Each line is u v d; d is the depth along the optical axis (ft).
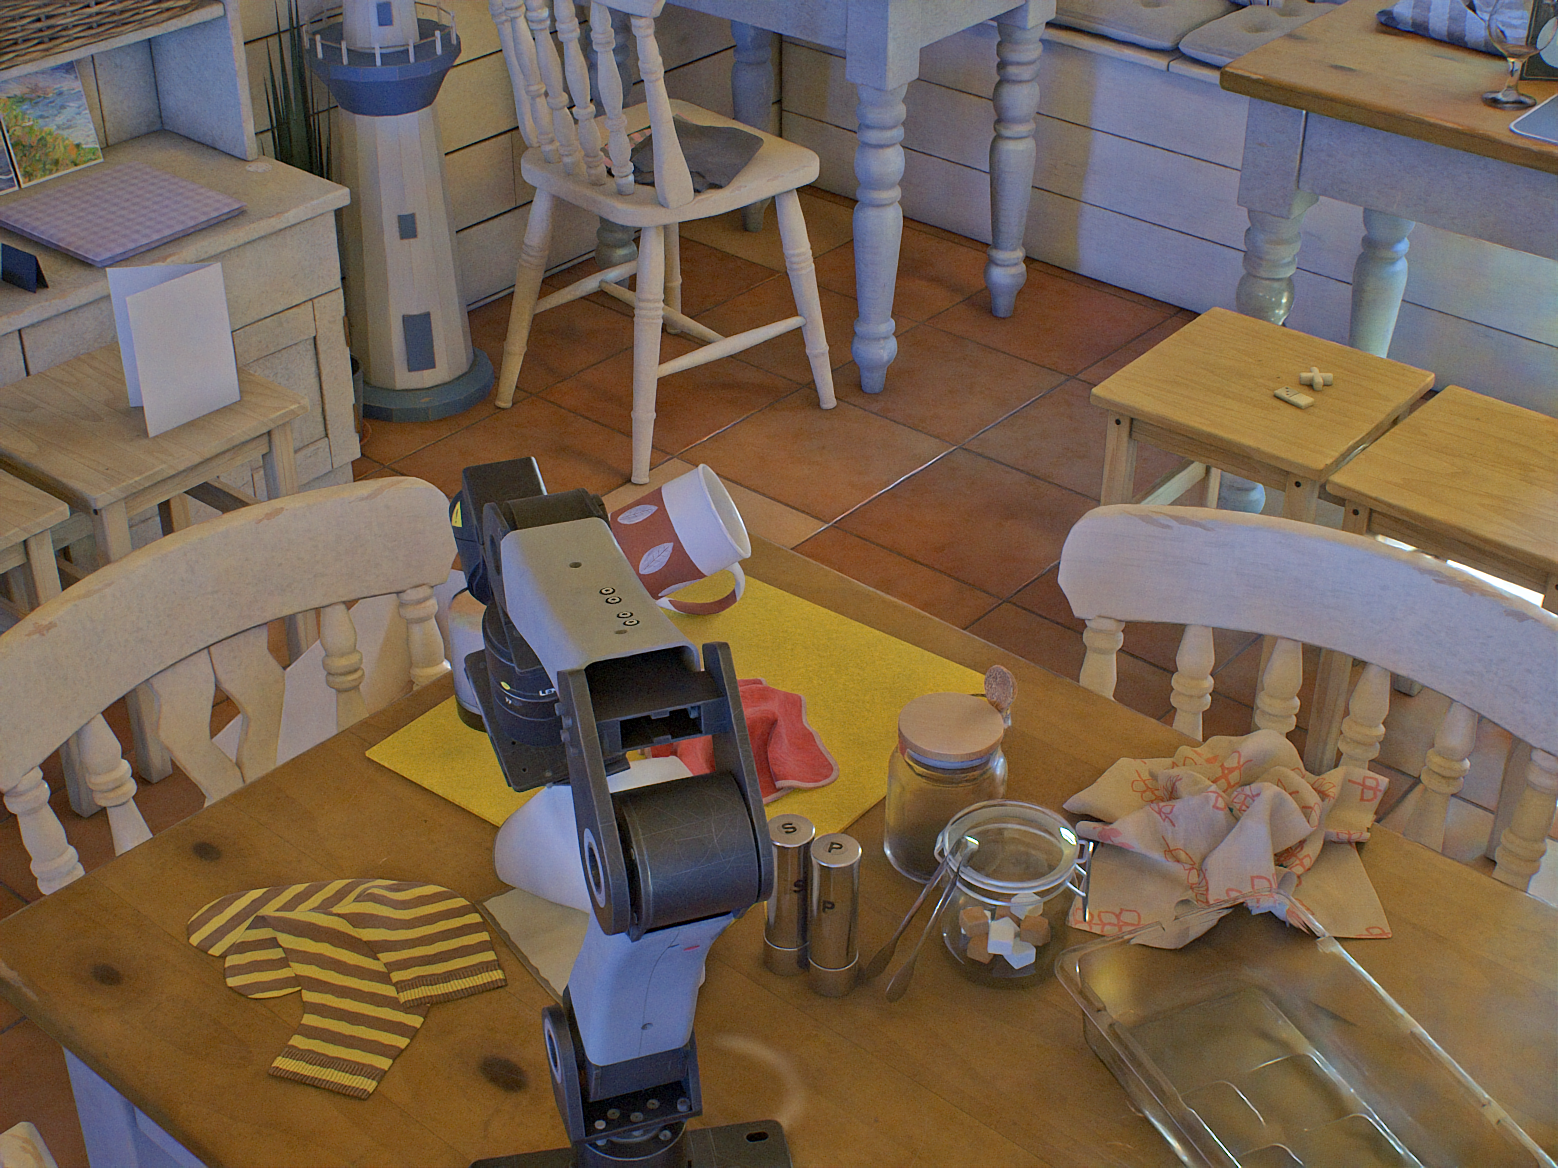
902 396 12.485
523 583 3.728
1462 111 9.325
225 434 9.000
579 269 13.924
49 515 8.467
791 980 4.803
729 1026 4.682
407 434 12.084
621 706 3.341
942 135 14.146
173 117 11.072
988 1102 4.500
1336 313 12.766
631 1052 3.952
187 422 9.086
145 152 10.901
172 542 5.670
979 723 4.964
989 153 12.849
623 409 12.340
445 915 4.967
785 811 5.279
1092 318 13.353
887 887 5.066
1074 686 5.746
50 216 10.046
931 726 4.953
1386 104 9.396
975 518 11.347
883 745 5.504
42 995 4.763
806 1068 4.579
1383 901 5.031
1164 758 5.475
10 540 8.360
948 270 13.934
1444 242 12.132
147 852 5.162
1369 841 5.213
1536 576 8.394
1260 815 4.937
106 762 5.592
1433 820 5.751
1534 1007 4.740
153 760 9.381
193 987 4.777
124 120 10.975
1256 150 9.986
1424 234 12.192
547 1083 4.540
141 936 4.915
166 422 9.003
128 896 5.029
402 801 5.328
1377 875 5.108
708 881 3.299
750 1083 4.542
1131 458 9.525
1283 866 5.078
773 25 11.770
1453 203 9.503
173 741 5.796
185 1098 4.501
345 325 10.900
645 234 11.186
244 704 5.927
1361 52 9.954
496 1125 4.441
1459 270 12.141
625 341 13.062
